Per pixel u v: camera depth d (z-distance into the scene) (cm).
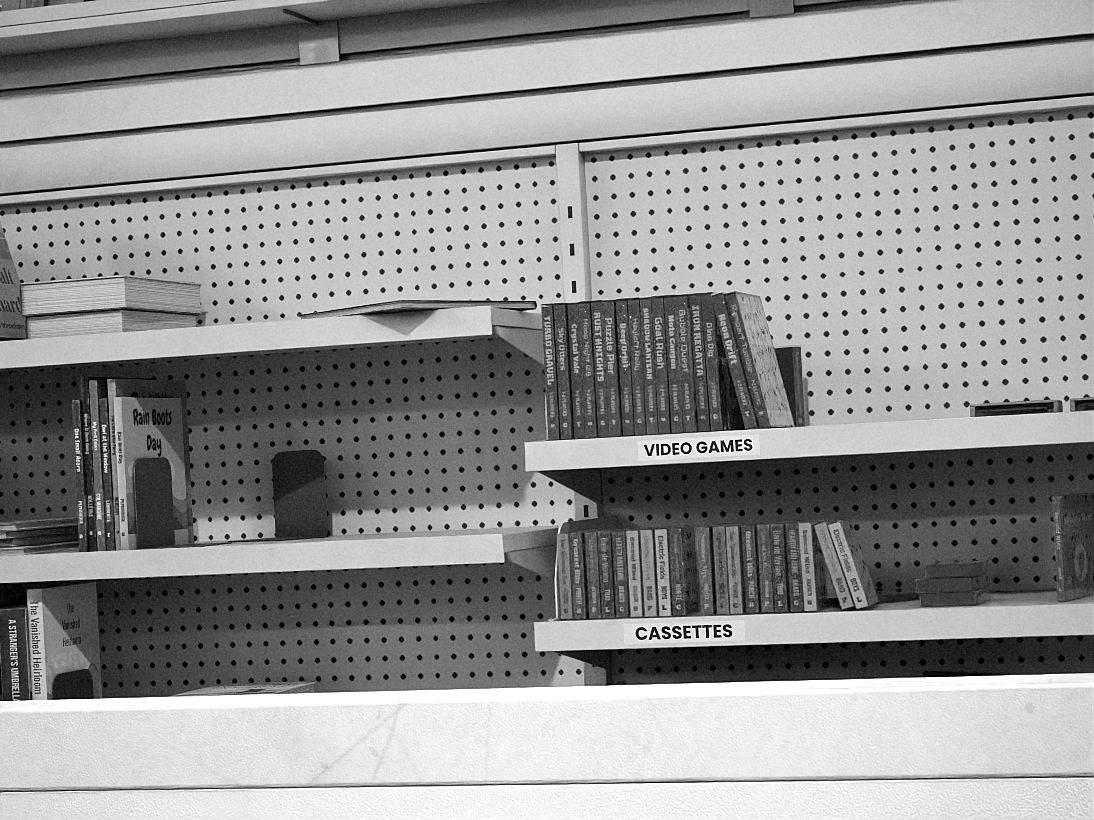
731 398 317.6
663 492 344.1
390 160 353.2
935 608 303.6
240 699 91.3
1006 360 330.3
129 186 365.0
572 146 345.0
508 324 323.0
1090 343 327.1
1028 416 296.8
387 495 356.0
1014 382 330.0
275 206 361.0
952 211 332.4
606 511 346.5
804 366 338.3
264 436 361.6
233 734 89.9
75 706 92.0
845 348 336.6
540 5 354.0
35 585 372.5
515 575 350.4
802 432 304.8
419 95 359.3
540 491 349.3
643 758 85.5
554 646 314.2
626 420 315.0
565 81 352.9
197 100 369.6
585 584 317.5
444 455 353.5
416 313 319.5
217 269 363.7
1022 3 334.2
